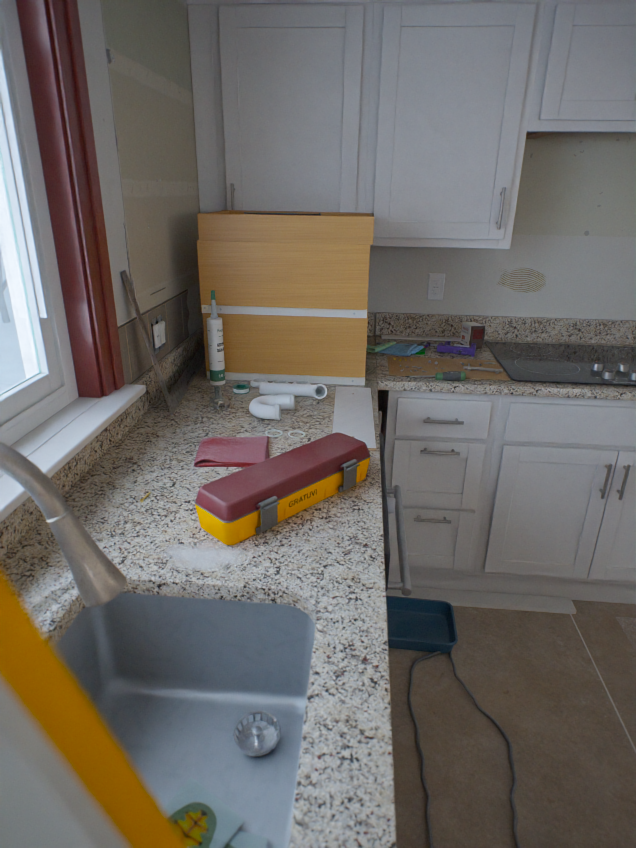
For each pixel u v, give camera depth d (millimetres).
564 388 1850
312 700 706
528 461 1969
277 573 939
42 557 970
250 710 968
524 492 2026
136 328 1528
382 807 585
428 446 1984
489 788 1562
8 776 108
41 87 1104
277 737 895
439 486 2050
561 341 2421
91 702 947
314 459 1144
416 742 1680
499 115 1860
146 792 140
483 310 2420
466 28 1776
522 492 2027
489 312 2421
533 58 1803
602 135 2130
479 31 1776
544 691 1868
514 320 2404
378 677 741
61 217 1197
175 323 1845
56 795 111
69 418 1233
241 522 999
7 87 1027
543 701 1832
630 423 1887
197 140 1983
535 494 2025
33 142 1127
